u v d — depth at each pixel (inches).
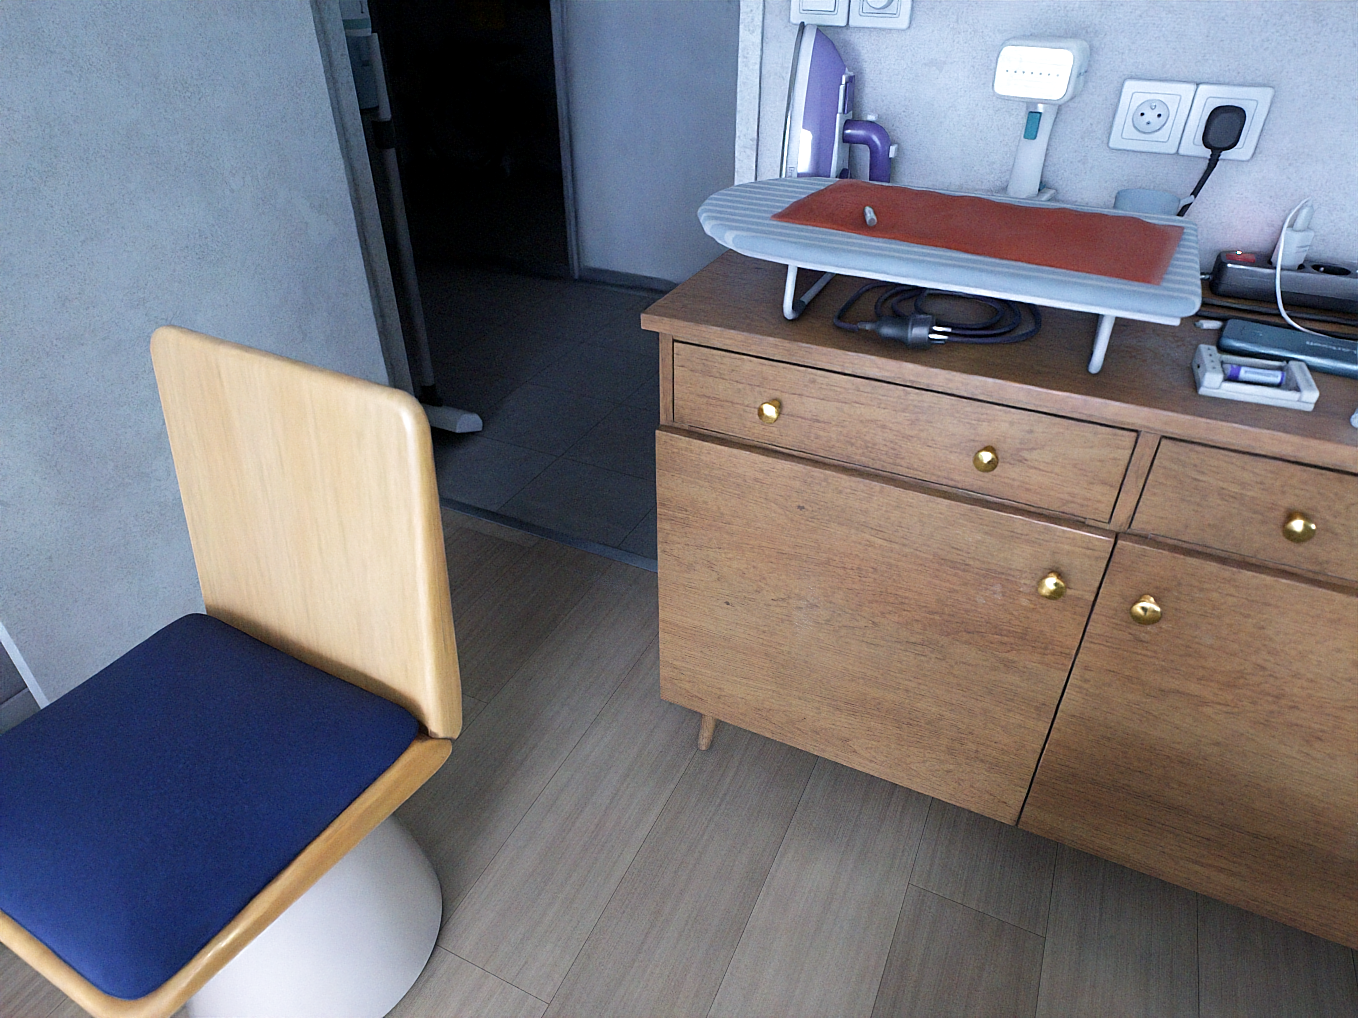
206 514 40.97
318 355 65.74
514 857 51.41
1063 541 36.37
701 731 57.21
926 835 52.74
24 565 49.82
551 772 56.53
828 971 45.90
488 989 45.07
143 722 35.74
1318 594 32.92
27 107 44.42
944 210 38.80
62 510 51.03
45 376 48.36
